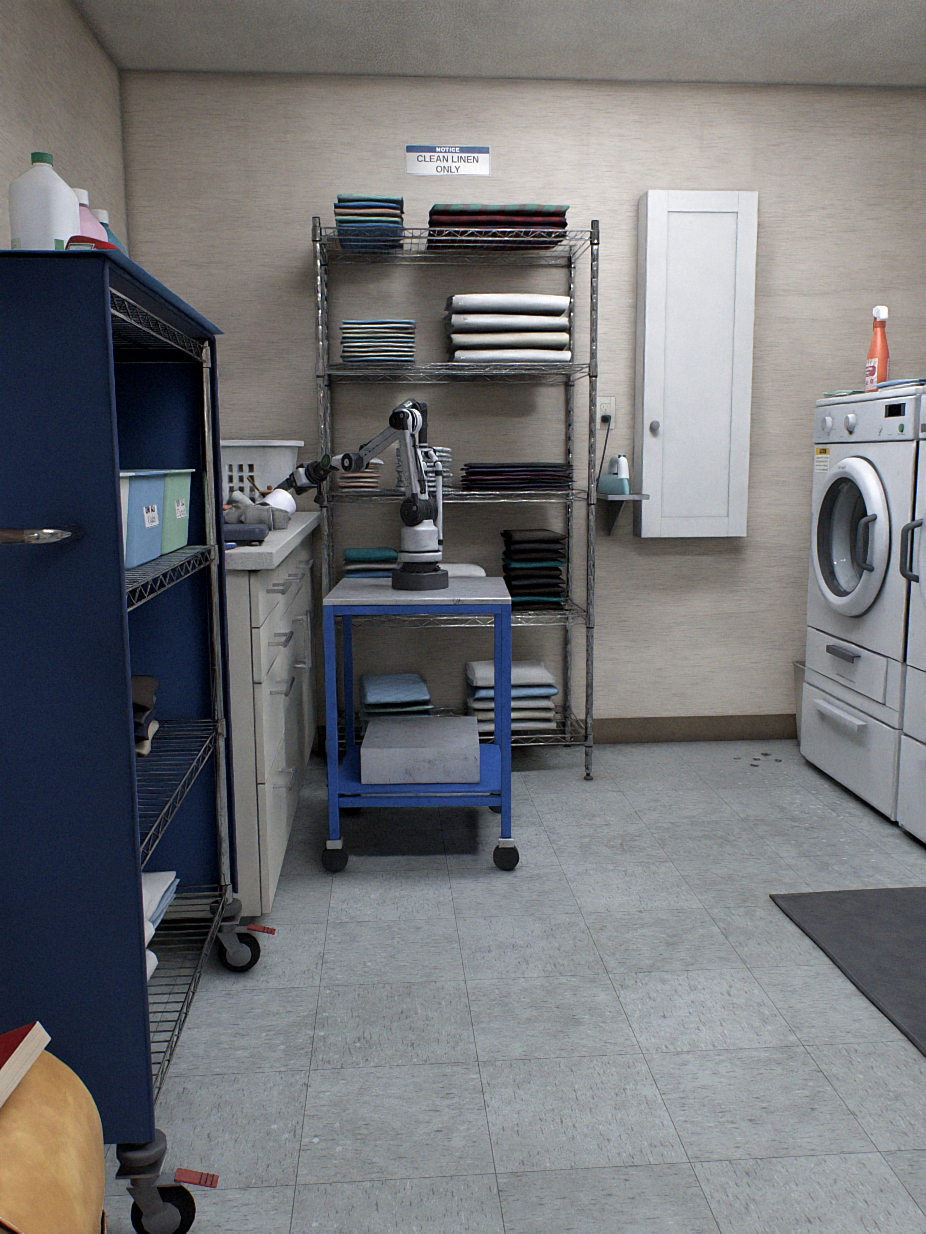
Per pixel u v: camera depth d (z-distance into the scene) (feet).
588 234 12.348
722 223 12.038
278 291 12.174
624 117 12.182
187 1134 5.645
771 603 13.194
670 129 12.242
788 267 12.586
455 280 12.309
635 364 12.617
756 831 10.157
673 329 12.175
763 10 10.218
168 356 6.843
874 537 10.162
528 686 11.901
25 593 4.305
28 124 8.620
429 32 10.695
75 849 4.496
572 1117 5.771
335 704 8.972
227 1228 4.954
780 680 13.356
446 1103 5.902
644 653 13.164
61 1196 3.532
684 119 12.238
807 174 12.440
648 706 13.272
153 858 7.351
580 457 12.733
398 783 9.319
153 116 11.789
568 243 11.569
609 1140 5.575
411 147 12.047
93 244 5.343
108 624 4.357
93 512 4.283
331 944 7.842
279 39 10.853
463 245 11.704
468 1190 5.201
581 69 11.736
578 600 12.997
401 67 11.645
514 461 12.679
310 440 12.455
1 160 7.987
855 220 12.564
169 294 5.206
